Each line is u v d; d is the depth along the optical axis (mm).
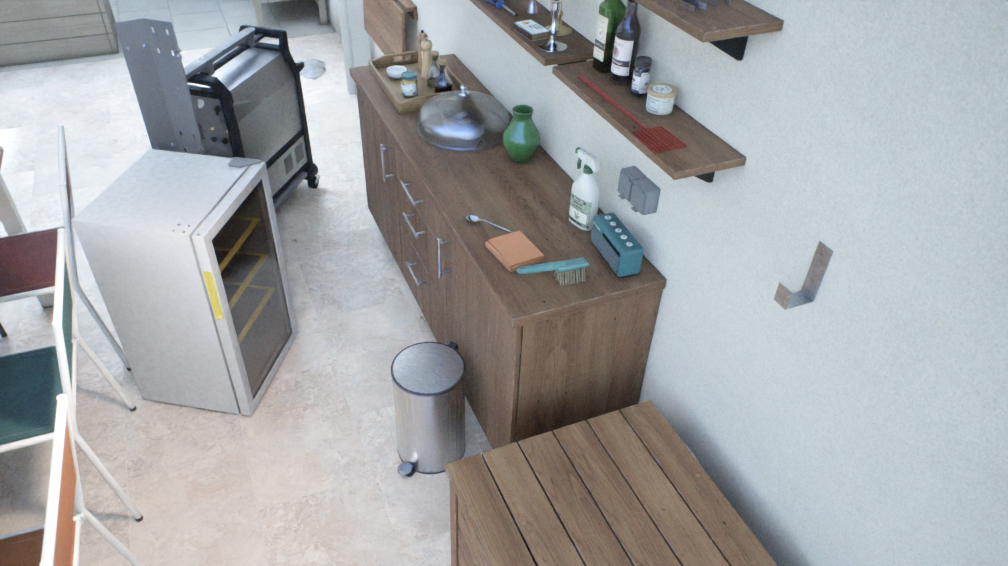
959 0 1206
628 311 2239
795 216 1657
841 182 1514
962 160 1262
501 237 2319
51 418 2295
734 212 1851
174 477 2664
